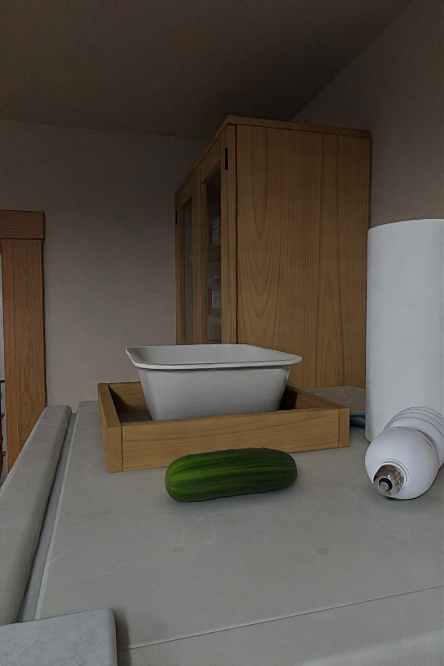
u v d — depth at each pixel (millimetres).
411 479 393
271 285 985
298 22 958
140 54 1076
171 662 228
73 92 1264
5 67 1131
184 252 1481
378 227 567
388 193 981
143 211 1576
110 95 1283
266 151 968
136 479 471
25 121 1458
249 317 976
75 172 1511
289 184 985
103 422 564
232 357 800
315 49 1059
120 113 1402
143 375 617
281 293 992
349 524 371
